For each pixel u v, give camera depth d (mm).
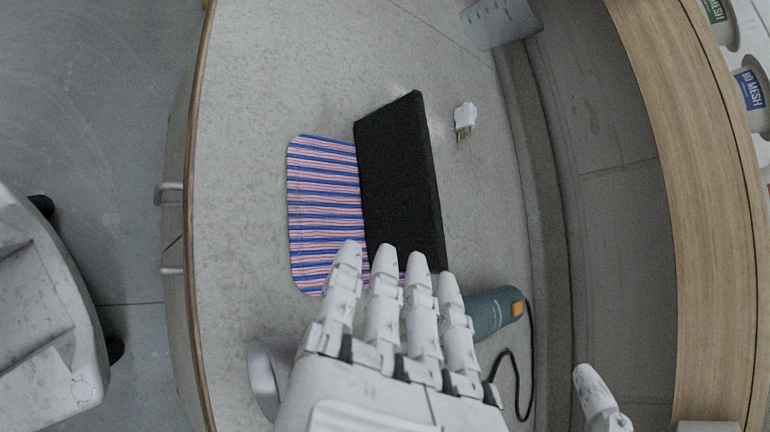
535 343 580
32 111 618
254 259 243
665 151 292
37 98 628
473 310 340
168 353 841
